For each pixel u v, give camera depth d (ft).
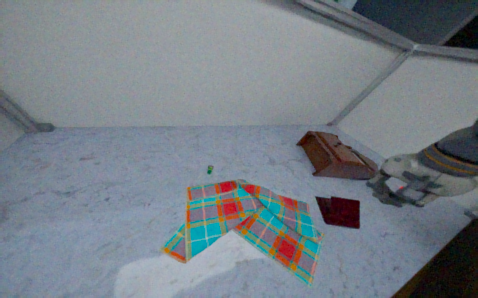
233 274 0.966
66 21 1.081
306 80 2.220
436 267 3.445
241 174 1.686
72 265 0.853
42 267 0.824
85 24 1.120
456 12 2.367
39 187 1.149
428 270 3.352
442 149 0.589
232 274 0.965
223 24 1.370
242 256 1.055
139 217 1.122
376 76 2.625
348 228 1.408
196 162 1.695
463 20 2.324
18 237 0.901
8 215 0.975
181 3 1.180
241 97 2.118
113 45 1.263
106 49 1.271
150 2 1.127
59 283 0.791
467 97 1.908
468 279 3.372
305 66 2.012
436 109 2.143
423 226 1.614
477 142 0.505
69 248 0.908
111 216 1.090
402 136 2.495
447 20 2.450
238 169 1.740
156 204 1.225
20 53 1.142
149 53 1.383
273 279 0.987
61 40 1.150
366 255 1.238
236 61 1.682
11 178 1.161
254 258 1.060
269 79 2.010
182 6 1.195
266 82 2.036
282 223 1.304
